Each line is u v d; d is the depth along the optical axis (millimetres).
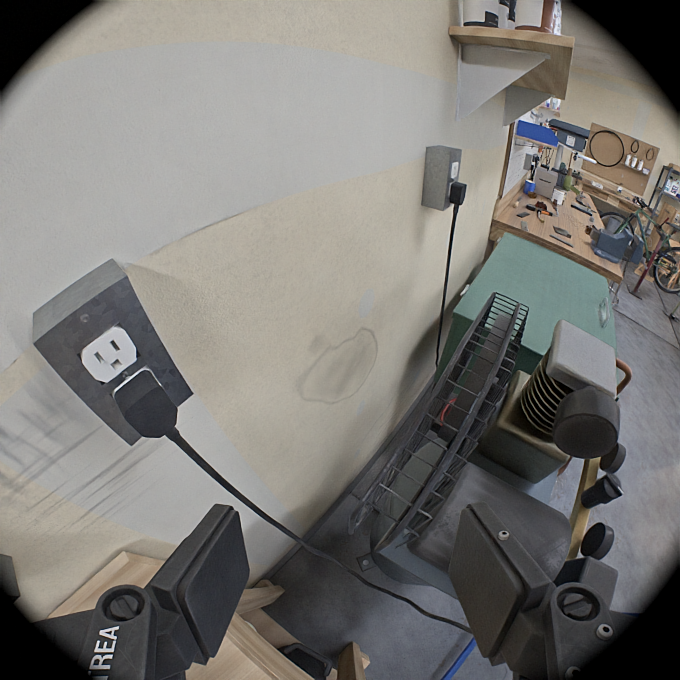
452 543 261
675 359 1546
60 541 174
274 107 197
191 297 231
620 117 2180
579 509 325
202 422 304
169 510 310
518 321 683
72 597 180
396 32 233
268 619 691
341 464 862
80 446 182
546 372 306
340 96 240
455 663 555
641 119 1960
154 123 135
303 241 311
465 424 285
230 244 239
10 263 100
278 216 267
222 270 246
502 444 405
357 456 979
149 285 194
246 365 328
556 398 320
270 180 237
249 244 256
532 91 618
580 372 273
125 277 138
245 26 131
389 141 341
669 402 1269
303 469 622
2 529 118
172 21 96
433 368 1444
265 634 647
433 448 562
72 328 120
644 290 2365
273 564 864
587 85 2234
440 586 314
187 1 92
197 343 258
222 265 243
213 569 53
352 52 214
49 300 131
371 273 468
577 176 2074
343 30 188
